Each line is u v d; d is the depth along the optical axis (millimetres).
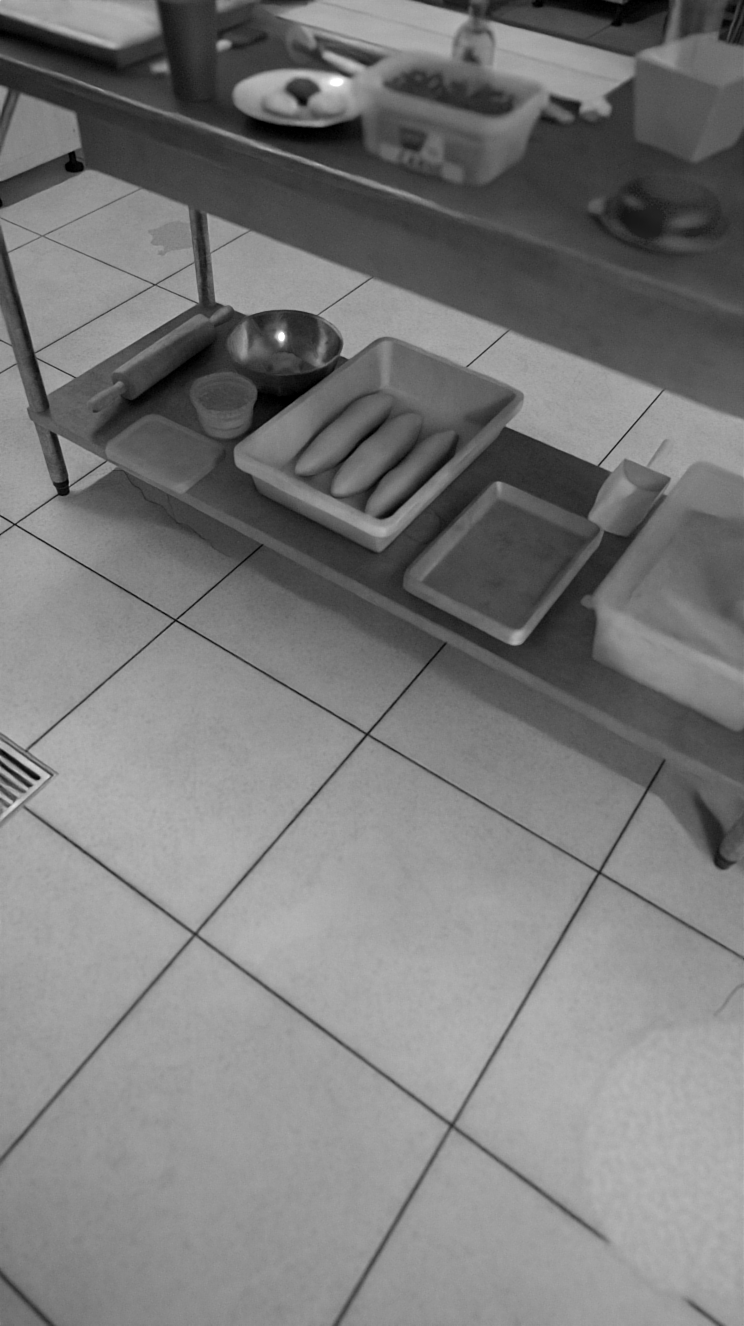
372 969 1334
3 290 1598
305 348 1941
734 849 1397
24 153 2753
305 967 1332
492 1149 1189
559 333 1086
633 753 1596
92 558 1850
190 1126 1192
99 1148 1172
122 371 1783
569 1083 1244
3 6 1269
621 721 1366
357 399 1827
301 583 1828
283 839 1463
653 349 1030
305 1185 1154
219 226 2776
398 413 1829
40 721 1591
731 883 1444
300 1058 1252
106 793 1505
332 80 1147
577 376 2335
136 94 1133
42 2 1277
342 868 1435
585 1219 1142
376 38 1290
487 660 1457
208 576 1831
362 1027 1281
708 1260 1119
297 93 1111
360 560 1563
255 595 1802
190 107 1113
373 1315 1072
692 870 1456
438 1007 1303
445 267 1120
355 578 1535
